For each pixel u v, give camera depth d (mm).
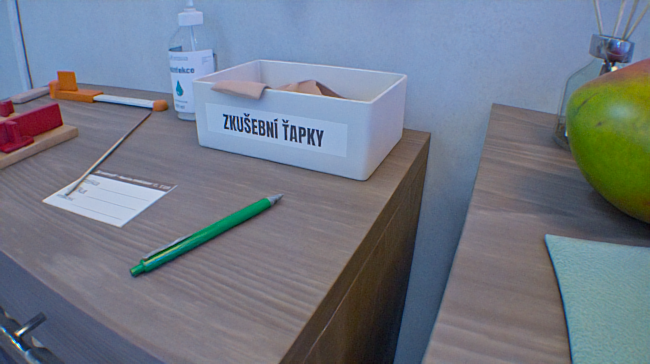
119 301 222
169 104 591
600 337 130
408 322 630
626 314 139
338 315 269
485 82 432
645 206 178
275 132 384
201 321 212
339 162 366
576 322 139
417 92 473
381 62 478
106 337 213
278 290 237
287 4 499
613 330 132
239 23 542
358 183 362
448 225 527
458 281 170
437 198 519
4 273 349
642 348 122
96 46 698
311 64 478
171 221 303
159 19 603
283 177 372
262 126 388
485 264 180
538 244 193
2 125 399
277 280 245
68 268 246
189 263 258
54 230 286
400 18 445
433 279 574
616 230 201
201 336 203
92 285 233
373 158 369
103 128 499
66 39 734
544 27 378
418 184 469
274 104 371
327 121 353
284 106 367
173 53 476
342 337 294
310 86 430
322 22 489
